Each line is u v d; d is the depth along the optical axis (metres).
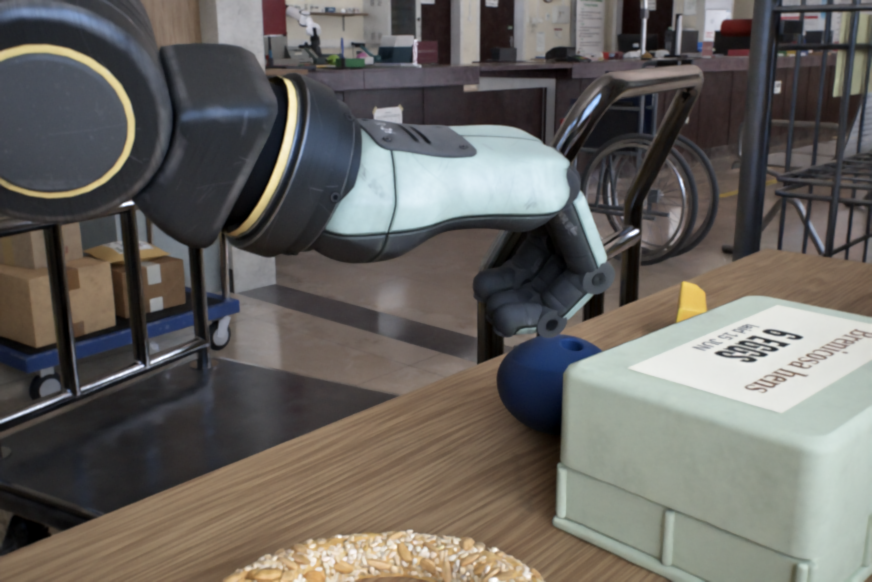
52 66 0.247
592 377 0.333
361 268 4.121
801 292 0.697
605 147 4.131
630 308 0.656
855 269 0.767
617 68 6.330
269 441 1.640
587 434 0.337
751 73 0.918
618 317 0.635
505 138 0.363
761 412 0.298
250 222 0.306
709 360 0.346
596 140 4.211
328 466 0.412
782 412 0.297
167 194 0.285
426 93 5.100
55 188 0.266
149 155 0.272
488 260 1.011
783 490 0.284
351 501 0.381
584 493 0.347
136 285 1.811
